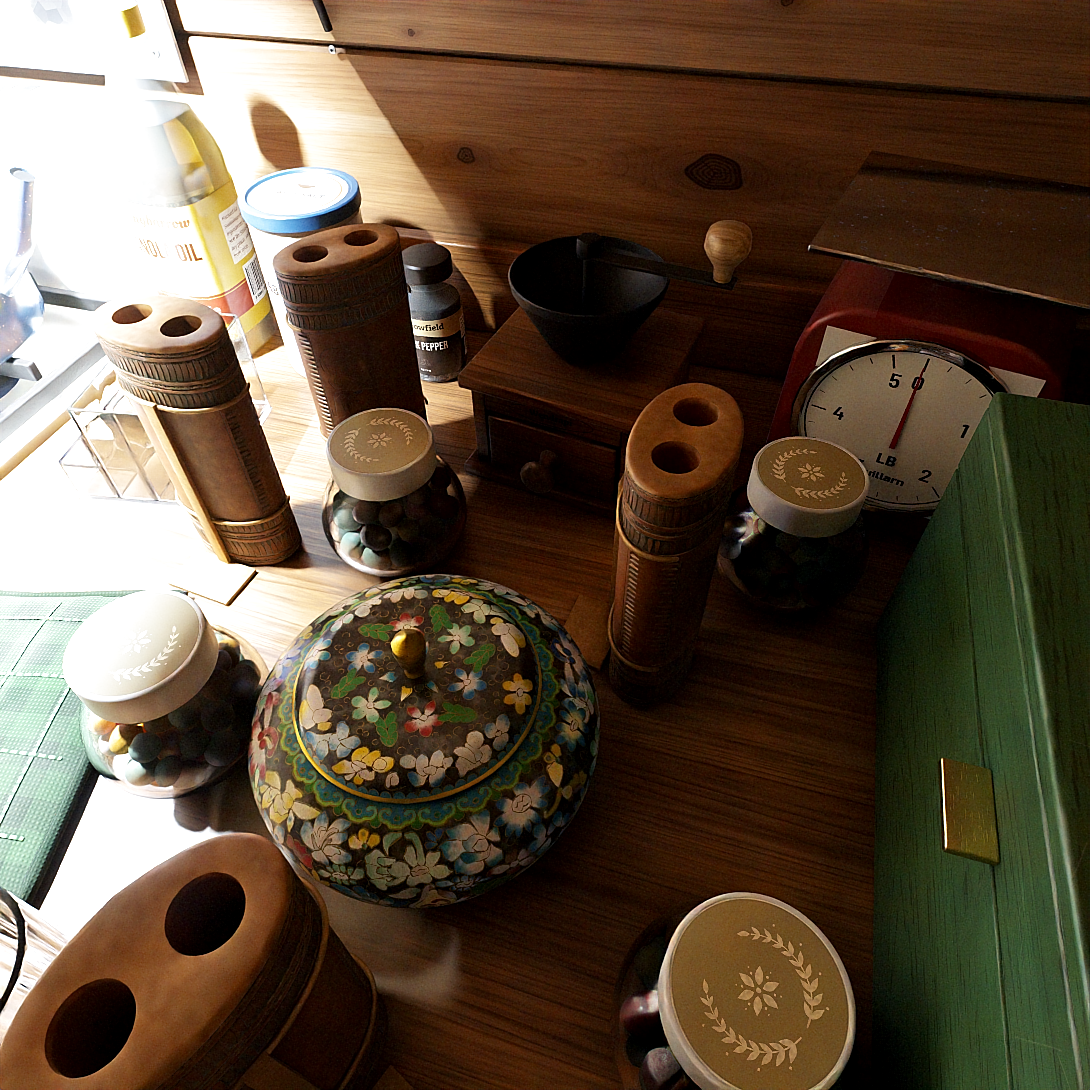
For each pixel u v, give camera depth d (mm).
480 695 327
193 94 622
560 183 584
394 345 485
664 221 581
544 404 476
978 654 289
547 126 557
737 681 432
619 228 595
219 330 387
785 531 415
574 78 529
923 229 404
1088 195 428
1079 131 466
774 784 391
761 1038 243
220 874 206
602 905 353
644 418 332
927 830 303
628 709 422
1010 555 278
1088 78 447
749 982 253
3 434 578
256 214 532
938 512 379
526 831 314
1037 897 209
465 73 548
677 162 548
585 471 507
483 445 536
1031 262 379
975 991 234
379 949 342
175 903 202
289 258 436
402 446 441
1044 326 409
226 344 393
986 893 240
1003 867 233
